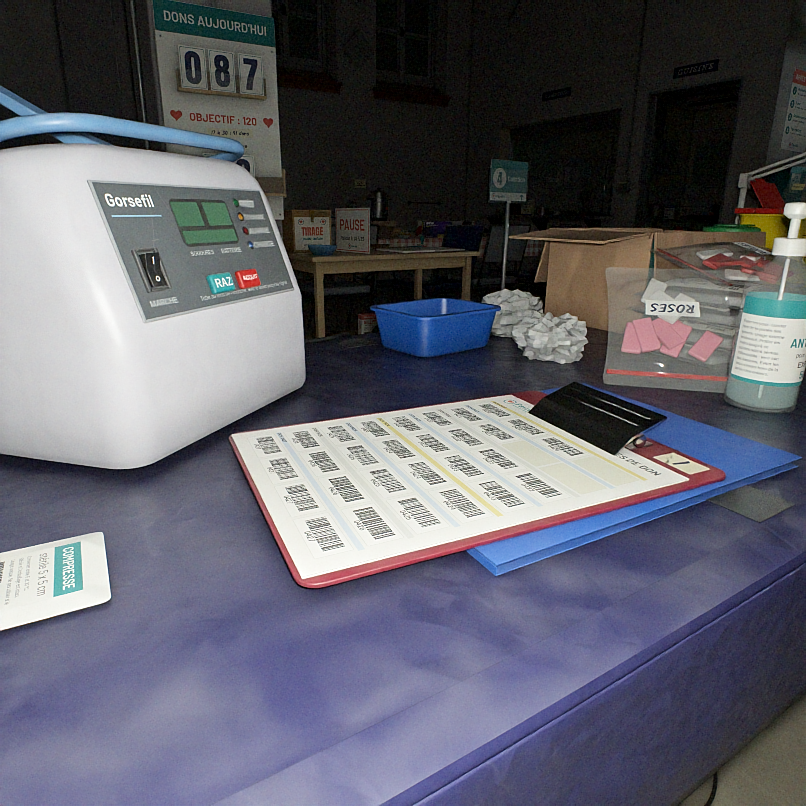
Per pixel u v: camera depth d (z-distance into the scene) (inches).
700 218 290.51
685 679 11.50
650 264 35.05
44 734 8.36
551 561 12.78
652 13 203.77
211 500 15.36
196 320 17.67
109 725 8.54
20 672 9.49
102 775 7.76
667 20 199.61
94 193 15.19
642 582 12.05
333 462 16.68
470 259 118.99
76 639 10.27
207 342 18.25
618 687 9.90
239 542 13.42
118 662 9.76
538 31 248.53
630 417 18.35
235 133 84.24
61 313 15.10
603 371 28.36
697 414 22.32
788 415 22.29
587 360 30.48
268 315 21.21
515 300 35.44
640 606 11.32
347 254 106.78
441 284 159.07
